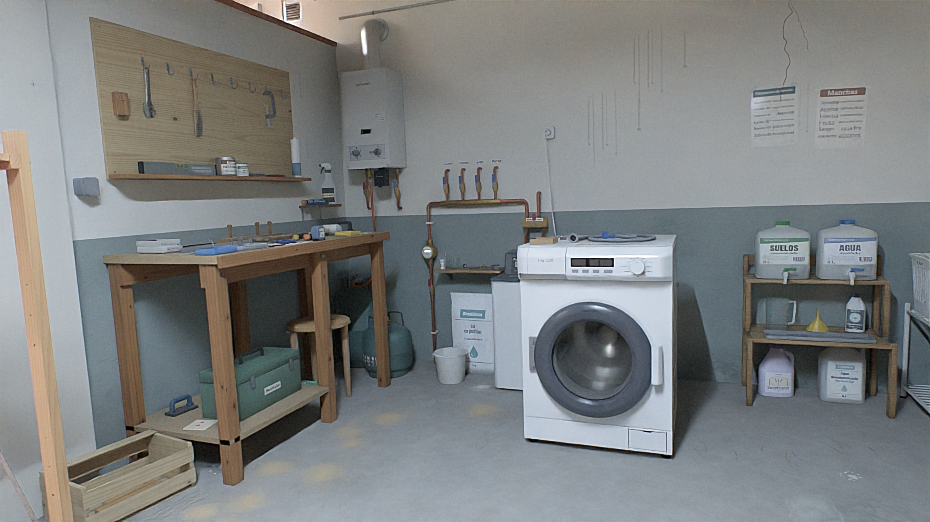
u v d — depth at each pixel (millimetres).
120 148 2368
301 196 3482
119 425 2390
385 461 2383
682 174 3136
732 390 3053
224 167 2784
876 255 2708
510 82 3414
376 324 3280
